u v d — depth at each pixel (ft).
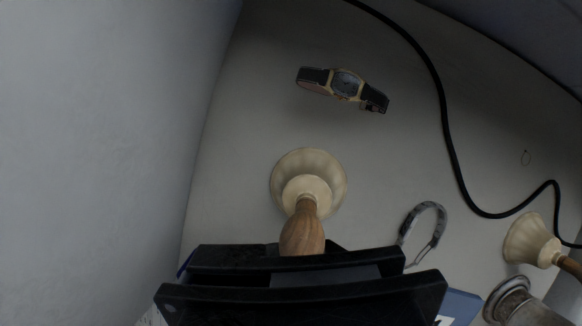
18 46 0.171
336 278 0.264
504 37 0.689
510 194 0.778
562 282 0.837
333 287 0.241
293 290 0.243
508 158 0.762
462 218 0.813
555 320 0.515
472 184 0.793
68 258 0.333
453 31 0.725
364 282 0.241
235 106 0.843
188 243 0.938
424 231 0.835
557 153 0.726
